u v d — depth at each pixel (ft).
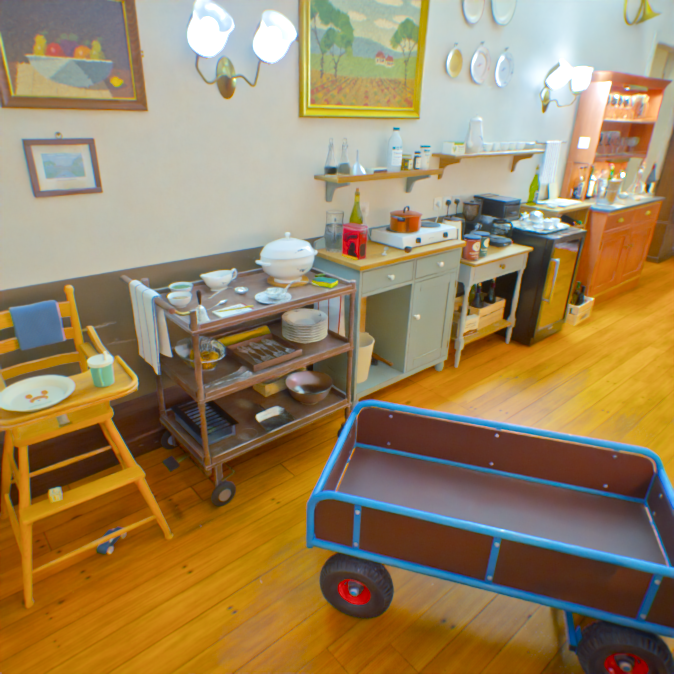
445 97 10.356
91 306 7.072
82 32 5.933
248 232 8.346
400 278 9.249
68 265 6.699
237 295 7.386
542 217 12.532
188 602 5.896
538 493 6.286
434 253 9.672
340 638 5.541
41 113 5.955
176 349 7.498
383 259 8.765
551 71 11.851
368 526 5.192
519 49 11.418
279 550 6.623
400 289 9.795
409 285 9.589
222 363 7.532
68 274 6.736
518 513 5.965
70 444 7.494
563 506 6.089
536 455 6.338
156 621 5.669
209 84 7.129
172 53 6.677
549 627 5.724
